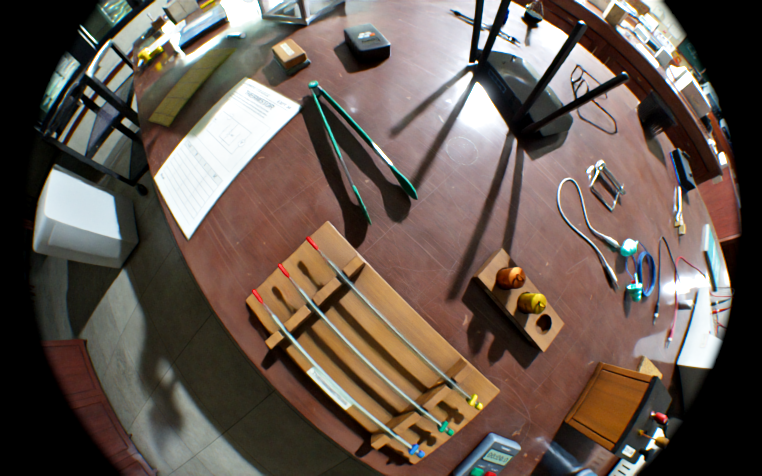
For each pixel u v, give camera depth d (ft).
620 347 0.743
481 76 1.187
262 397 3.164
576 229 0.918
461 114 1.098
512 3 1.615
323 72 1.202
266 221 0.962
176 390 3.047
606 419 0.457
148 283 3.679
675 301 0.756
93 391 2.116
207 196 0.994
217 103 1.172
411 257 0.914
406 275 0.897
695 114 1.531
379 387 0.759
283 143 1.066
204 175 1.028
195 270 0.905
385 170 1.013
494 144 1.049
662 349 0.678
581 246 0.905
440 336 0.811
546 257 0.899
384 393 0.751
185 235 0.943
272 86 1.189
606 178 1.007
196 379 3.172
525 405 0.722
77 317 3.211
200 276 0.898
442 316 0.852
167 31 1.857
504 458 0.594
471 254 0.912
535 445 0.646
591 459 0.540
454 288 0.879
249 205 0.984
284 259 0.918
